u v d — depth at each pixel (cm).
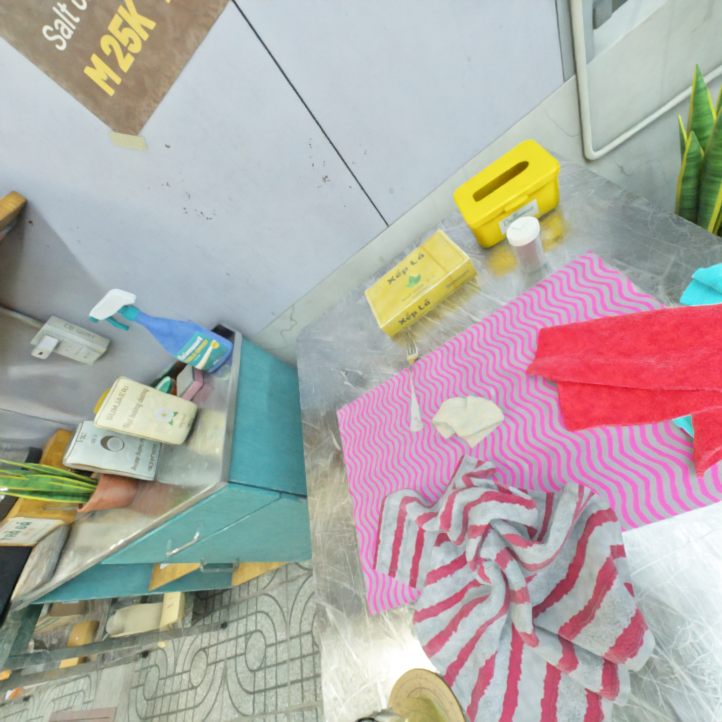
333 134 59.3
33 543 97.2
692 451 28.4
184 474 67.5
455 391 45.1
